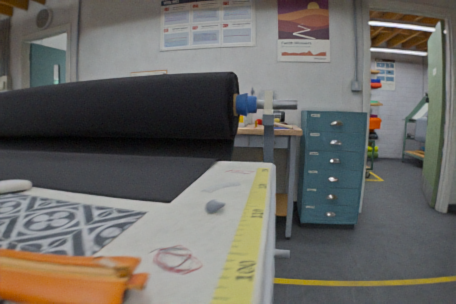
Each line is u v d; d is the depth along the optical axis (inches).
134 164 19.06
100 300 4.21
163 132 26.54
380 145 218.86
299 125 97.23
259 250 7.39
